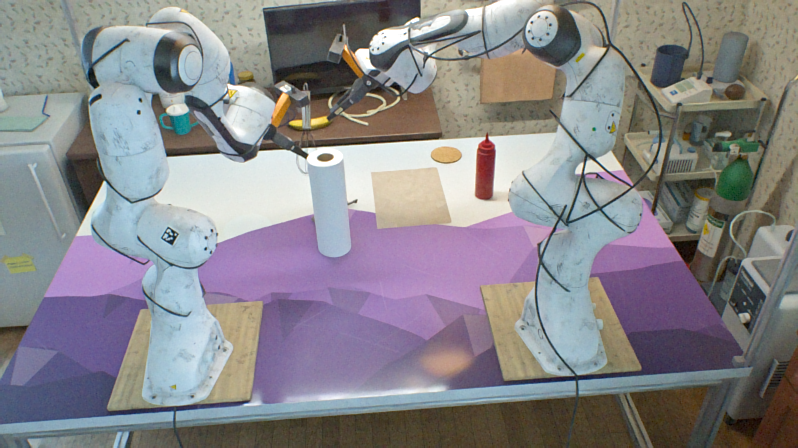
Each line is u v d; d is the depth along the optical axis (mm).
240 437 2269
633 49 2669
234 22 2504
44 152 2227
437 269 1696
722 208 2402
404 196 1968
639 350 1454
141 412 1365
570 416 2292
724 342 1464
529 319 1477
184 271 1273
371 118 2400
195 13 2475
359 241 1801
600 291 1592
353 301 1611
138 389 1398
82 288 1683
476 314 1561
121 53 1116
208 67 1279
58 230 2365
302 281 1676
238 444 2247
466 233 1814
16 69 2559
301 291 1646
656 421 2264
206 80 1302
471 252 1747
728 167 2351
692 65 2680
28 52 2523
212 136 1458
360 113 2435
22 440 1437
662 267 1673
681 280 1632
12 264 2491
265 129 1537
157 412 1363
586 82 1244
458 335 1508
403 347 1485
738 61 2489
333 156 1624
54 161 2284
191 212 1247
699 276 2600
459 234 1811
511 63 2585
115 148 1122
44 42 2504
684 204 2847
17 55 2527
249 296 1638
